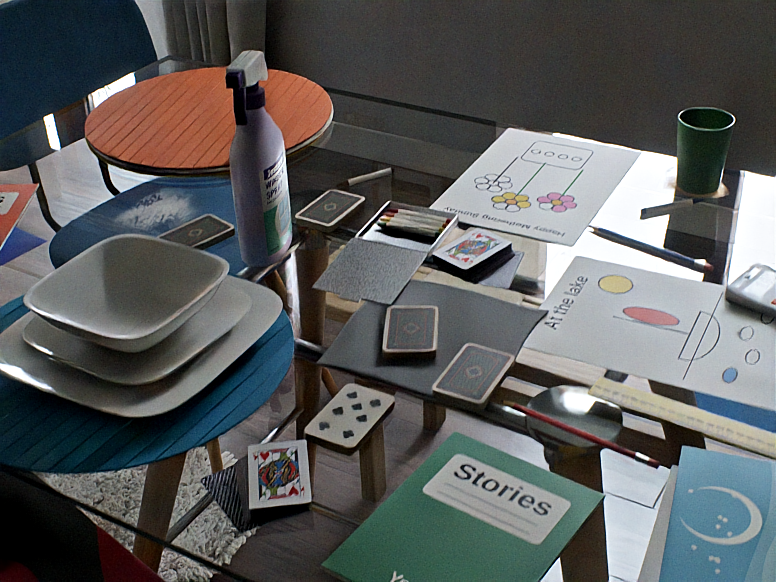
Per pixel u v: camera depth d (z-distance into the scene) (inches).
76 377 46.46
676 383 45.46
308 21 126.24
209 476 41.79
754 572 36.32
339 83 128.32
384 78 124.63
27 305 46.62
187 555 38.79
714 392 44.87
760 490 39.46
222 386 46.26
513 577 36.84
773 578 36.08
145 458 42.61
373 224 57.28
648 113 109.93
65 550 54.14
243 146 51.22
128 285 50.88
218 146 64.74
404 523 39.12
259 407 45.13
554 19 110.21
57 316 48.10
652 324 49.05
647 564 37.32
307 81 72.64
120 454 42.87
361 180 61.58
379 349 48.22
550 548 37.87
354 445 42.39
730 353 47.04
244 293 50.03
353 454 42.53
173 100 70.79
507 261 54.01
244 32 125.55
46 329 48.57
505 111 118.47
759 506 38.81
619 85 110.07
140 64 87.27
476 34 115.67
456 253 53.55
